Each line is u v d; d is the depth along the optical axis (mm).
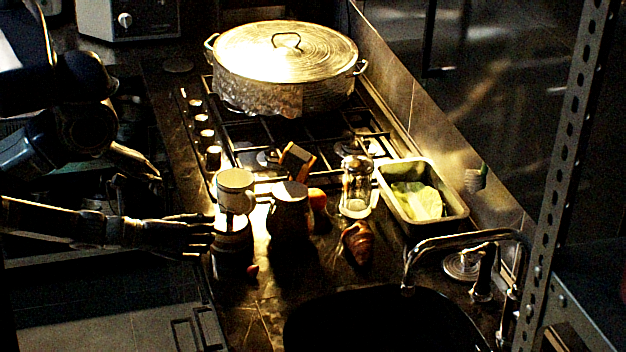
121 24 2838
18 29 1559
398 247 2071
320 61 2480
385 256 2041
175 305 2969
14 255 3080
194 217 1847
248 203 2084
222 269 1976
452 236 1643
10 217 1642
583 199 1053
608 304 867
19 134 1576
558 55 1067
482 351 1841
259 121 2449
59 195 3303
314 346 1971
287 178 2227
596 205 1029
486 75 1248
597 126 1008
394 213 2155
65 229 1725
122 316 3134
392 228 2131
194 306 2489
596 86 844
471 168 2108
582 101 811
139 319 3125
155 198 3397
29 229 1671
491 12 1212
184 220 1844
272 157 2313
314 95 2422
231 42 2559
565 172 853
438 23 1378
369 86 2712
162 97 2608
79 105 1519
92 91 1522
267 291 1923
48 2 2939
